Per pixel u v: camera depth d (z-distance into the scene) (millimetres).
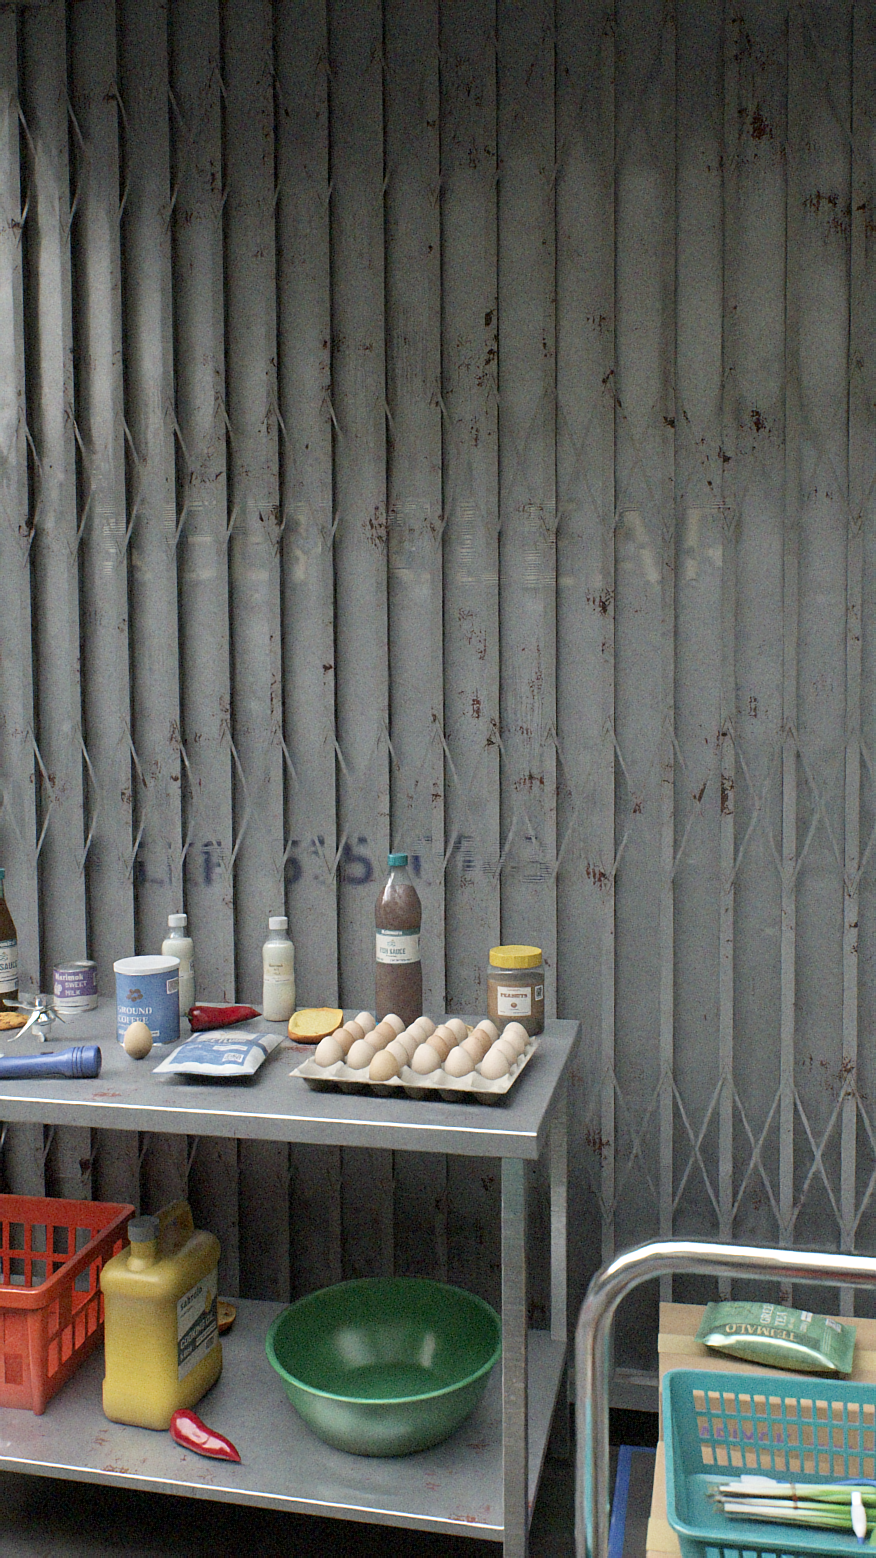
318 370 2244
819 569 2070
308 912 2303
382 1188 2272
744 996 2135
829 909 2096
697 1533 1055
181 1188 2362
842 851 2086
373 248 2185
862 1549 1033
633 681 2148
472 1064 1659
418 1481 1653
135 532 2339
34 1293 1791
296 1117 1559
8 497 2394
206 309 2285
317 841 2264
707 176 2077
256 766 2311
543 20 2099
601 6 2100
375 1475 1667
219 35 2229
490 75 2124
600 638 2157
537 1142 1493
